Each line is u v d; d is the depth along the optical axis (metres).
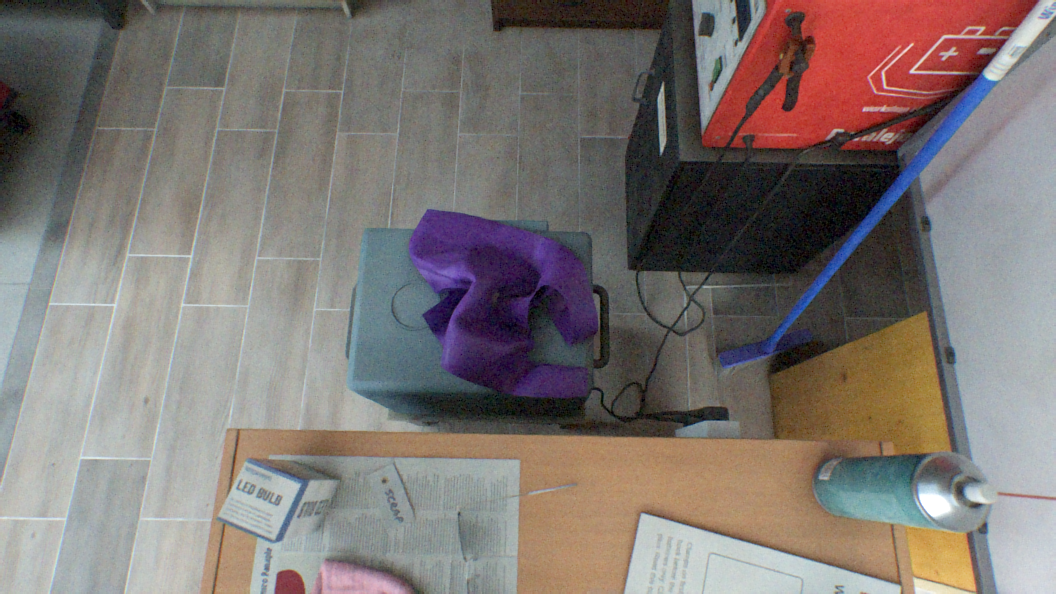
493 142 1.867
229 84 1.923
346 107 1.901
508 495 0.665
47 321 1.692
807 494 0.668
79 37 1.972
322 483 0.614
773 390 1.624
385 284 1.003
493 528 0.655
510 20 1.964
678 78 1.150
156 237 1.768
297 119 1.887
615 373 1.658
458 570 0.643
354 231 1.777
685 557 0.645
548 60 1.956
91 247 1.758
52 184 1.817
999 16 0.771
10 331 1.683
